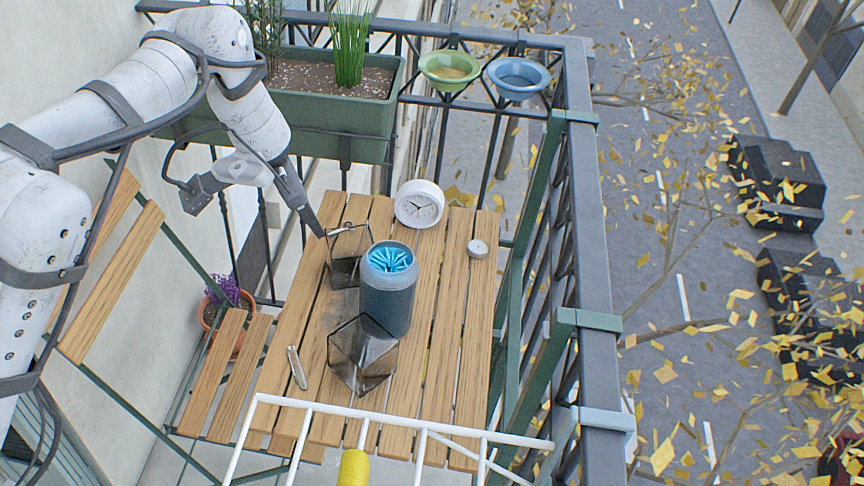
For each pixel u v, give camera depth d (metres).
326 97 1.081
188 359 1.854
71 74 1.064
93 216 1.110
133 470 1.585
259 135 0.769
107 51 1.160
